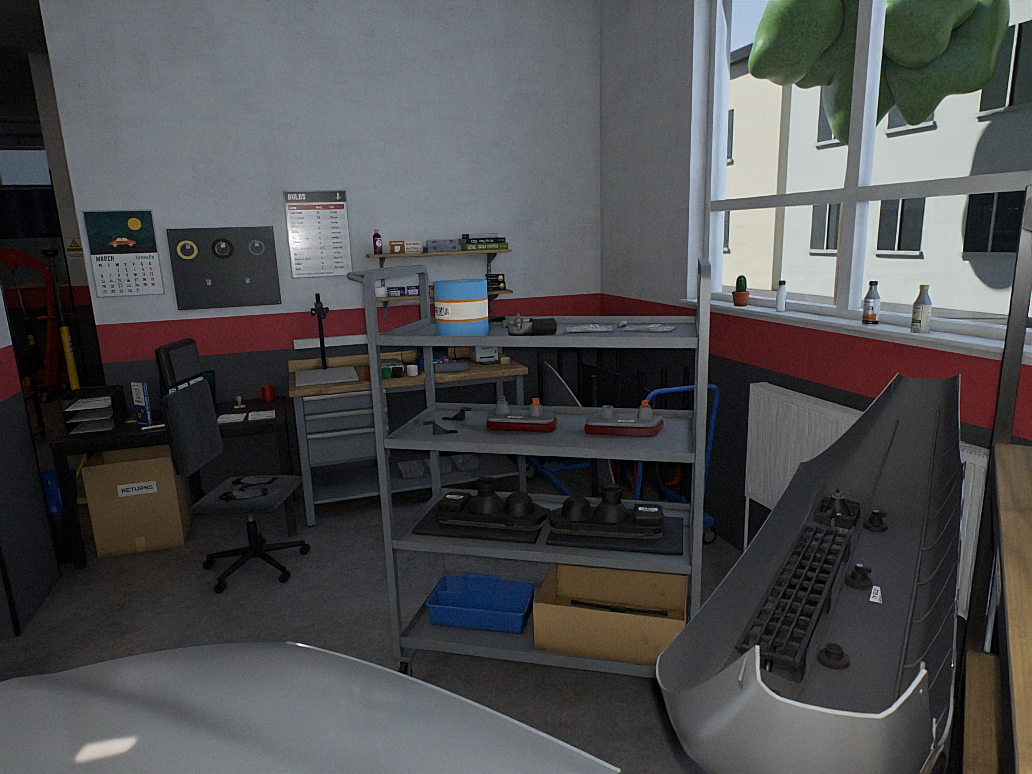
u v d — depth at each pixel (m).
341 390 4.052
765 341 3.347
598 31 4.695
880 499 2.075
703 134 3.800
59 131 8.006
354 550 3.882
